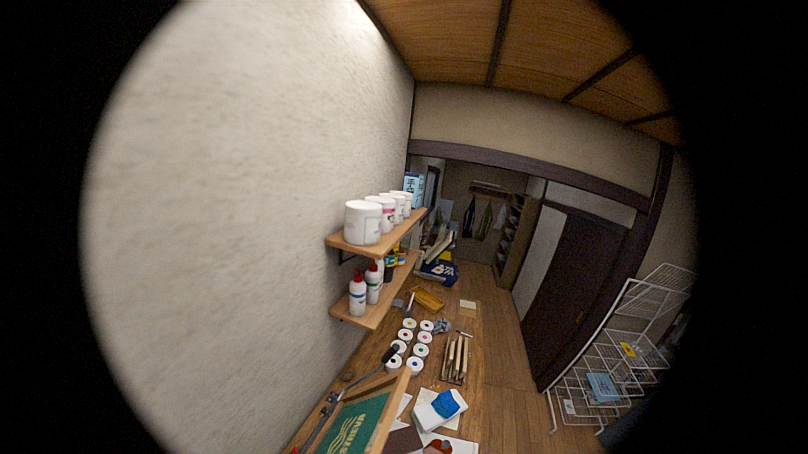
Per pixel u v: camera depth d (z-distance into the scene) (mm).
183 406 178
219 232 268
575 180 834
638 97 359
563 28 294
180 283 206
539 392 1298
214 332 268
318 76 375
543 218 2395
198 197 220
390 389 479
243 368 333
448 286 1924
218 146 230
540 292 1985
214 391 252
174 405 162
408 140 1149
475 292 3048
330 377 799
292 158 392
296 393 545
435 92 1015
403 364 982
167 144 155
